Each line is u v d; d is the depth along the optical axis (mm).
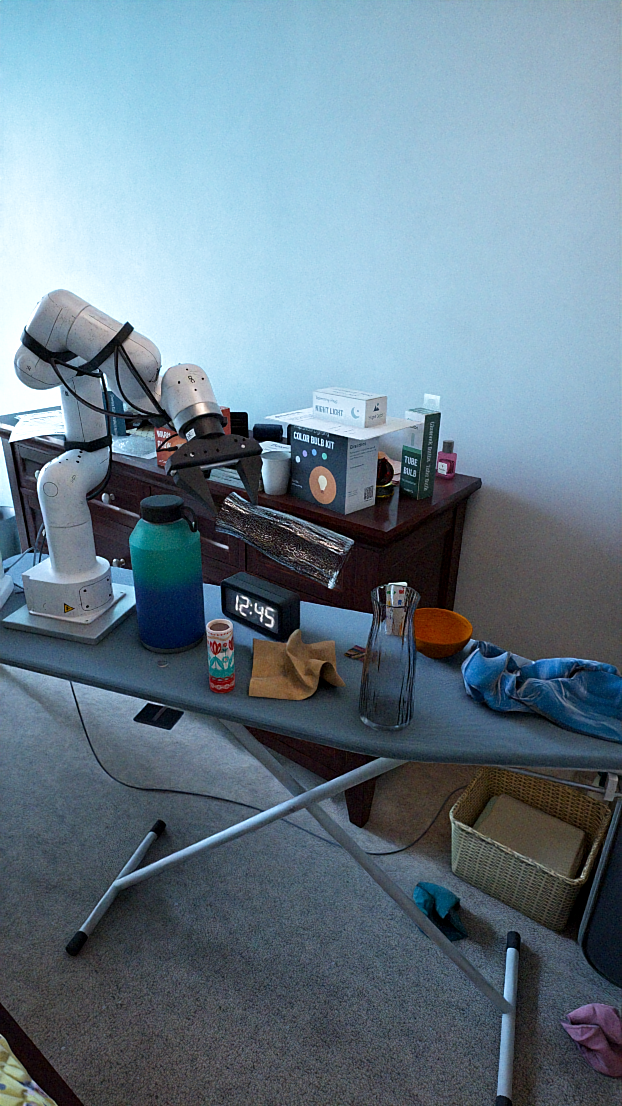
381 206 1620
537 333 1488
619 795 891
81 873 1578
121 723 2093
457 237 1530
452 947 1267
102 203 2229
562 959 1399
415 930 1455
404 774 1902
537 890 1433
